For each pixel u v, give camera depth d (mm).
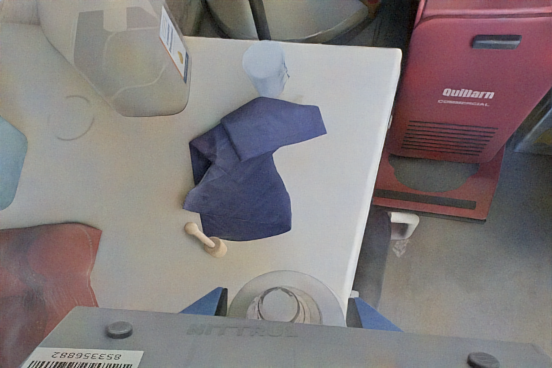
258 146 525
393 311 1270
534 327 1188
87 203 577
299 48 553
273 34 1174
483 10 708
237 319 119
